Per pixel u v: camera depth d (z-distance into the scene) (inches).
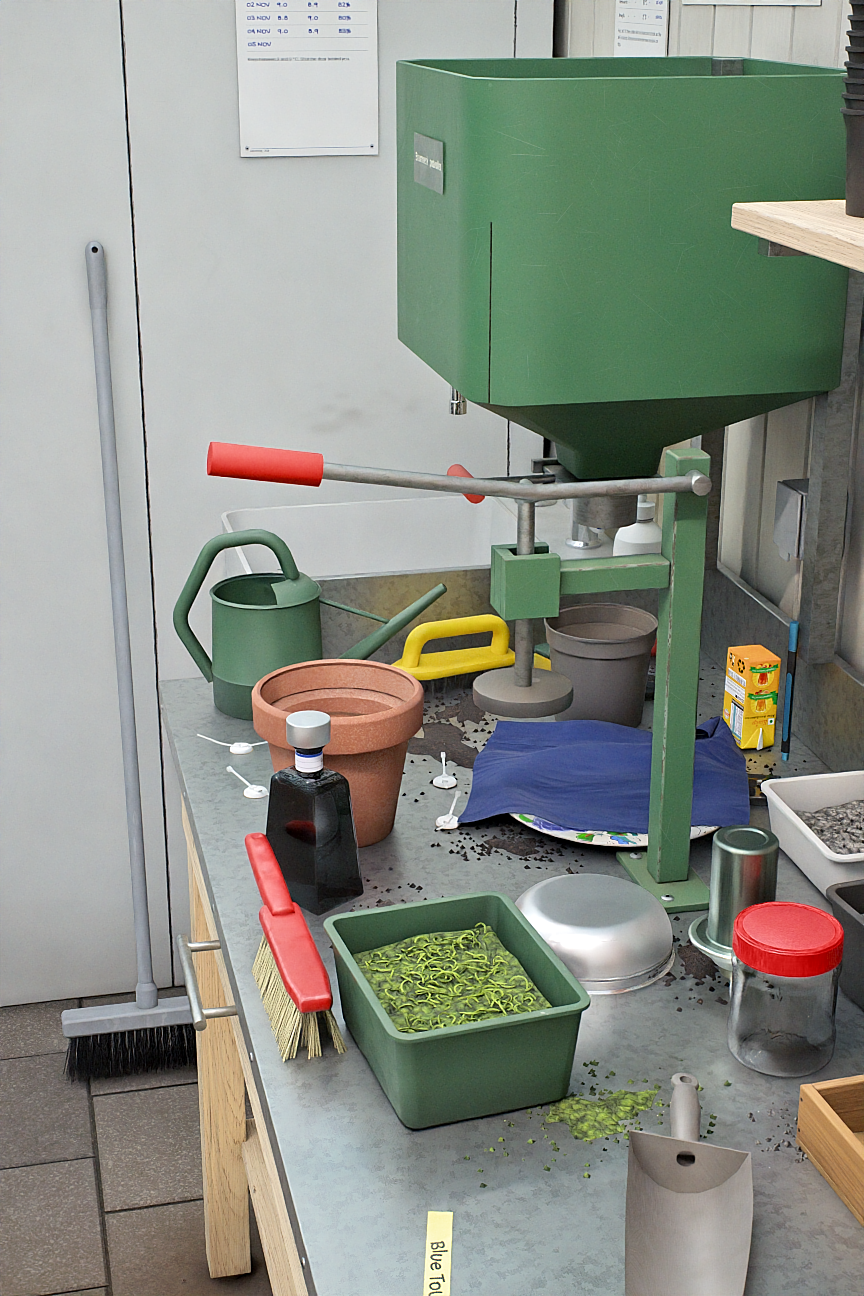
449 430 118.89
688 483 62.93
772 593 87.94
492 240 69.07
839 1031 60.10
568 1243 50.09
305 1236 50.34
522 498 61.82
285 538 114.66
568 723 82.89
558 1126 55.12
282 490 117.71
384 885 69.57
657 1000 61.86
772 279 71.46
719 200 69.93
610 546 106.53
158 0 106.32
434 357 76.80
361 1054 58.74
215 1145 96.09
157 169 109.41
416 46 110.41
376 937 60.37
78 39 106.05
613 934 62.20
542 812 74.27
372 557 116.28
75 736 120.11
